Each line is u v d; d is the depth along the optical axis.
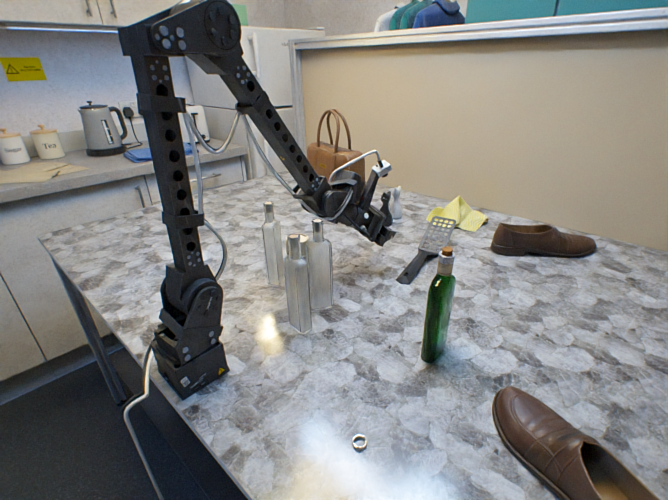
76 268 0.999
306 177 0.717
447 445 0.519
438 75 1.281
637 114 0.960
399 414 0.567
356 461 0.501
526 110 1.133
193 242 0.574
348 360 0.671
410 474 0.484
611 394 0.593
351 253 1.047
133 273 0.969
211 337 0.606
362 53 1.457
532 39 1.058
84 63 1.818
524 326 0.747
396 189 1.221
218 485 1.034
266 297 0.858
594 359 0.662
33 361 1.560
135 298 0.864
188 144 1.815
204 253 1.064
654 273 0.921
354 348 0.699
